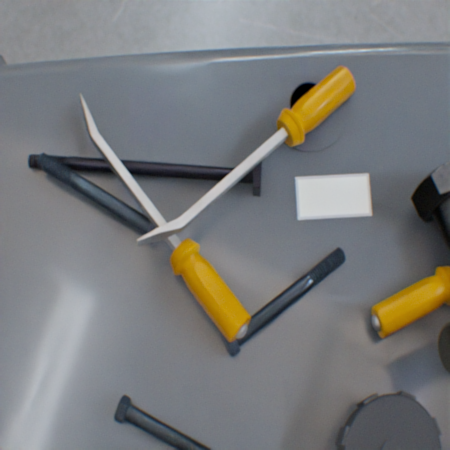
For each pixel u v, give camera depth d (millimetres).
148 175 582
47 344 563
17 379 558
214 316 535
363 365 558
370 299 568
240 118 599
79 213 584
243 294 570
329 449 545
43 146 596
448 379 555
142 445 547
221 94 604
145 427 538
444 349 475
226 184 553
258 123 598
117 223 582
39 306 569
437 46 613
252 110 601
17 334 565
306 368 558
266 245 578
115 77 608
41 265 576
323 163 591
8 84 608
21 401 554
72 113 602
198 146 595
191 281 540
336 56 610
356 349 560
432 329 563
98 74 608
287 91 602
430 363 557
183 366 559
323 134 595
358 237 578
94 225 582
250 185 588
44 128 599
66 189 588
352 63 609
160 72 608
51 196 587
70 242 580
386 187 586
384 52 611
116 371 559
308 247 577
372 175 589
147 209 560
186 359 560
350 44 617
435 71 607
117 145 596
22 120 601
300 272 573
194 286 539
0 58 620
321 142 593
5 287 573
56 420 551
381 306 543
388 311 541
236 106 601
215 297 534
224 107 601
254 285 571
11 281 574
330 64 608
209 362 560
